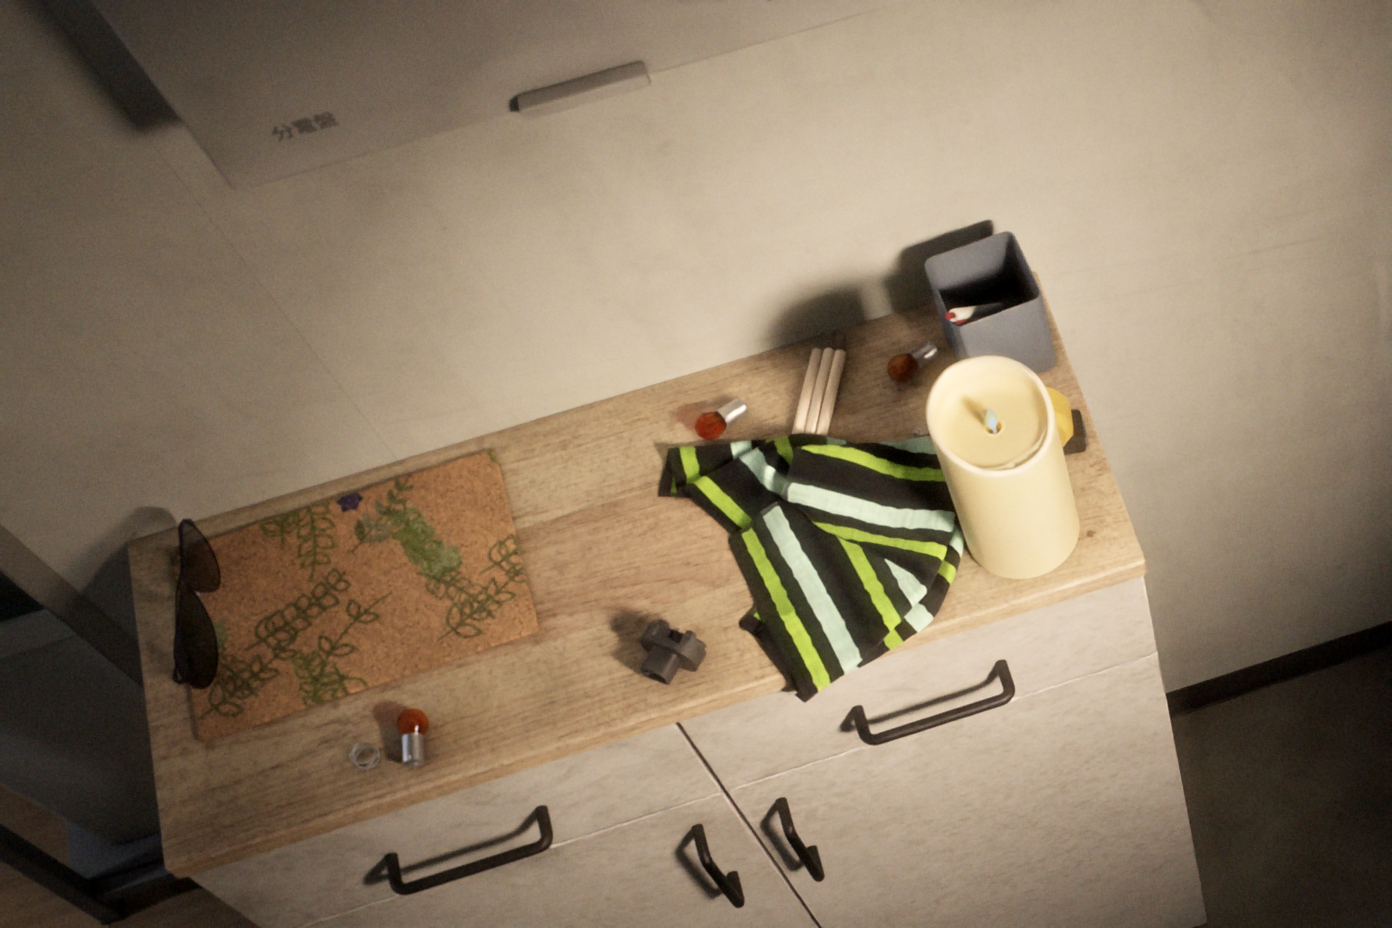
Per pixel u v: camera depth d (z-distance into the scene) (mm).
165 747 1563
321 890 1627
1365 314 1931
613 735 1559
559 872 1731
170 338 1476
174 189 1364
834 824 1820
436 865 1652
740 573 1605
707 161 1496
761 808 1749
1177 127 1626
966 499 1495
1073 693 1751
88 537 1629
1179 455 2037
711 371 1691
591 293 1575
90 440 1538
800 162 1527
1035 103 1553
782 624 1571
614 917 1839
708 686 1563
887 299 1692
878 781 1776
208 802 1541
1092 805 1963
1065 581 1587
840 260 1633
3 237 1353
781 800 1741
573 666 1576
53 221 1355
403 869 1641
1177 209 1712
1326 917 2408
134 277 1418
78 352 1460
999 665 1657
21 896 2504
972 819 1904
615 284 1575
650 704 1558
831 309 1680
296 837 1538
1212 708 2535
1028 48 1502
